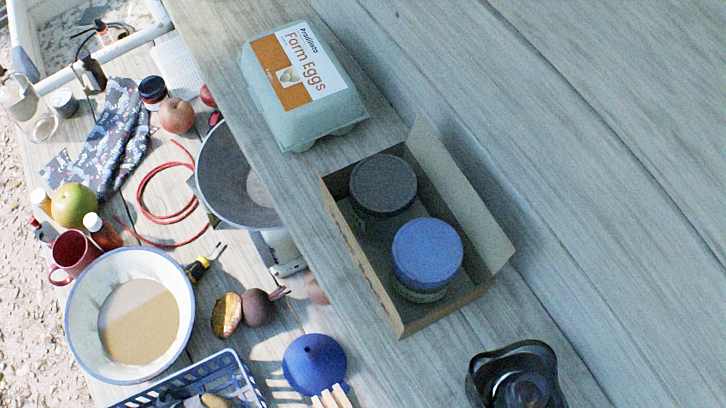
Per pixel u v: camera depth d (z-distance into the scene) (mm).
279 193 593
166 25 1308
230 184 841
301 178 602
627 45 282
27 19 1505
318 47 601
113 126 1163
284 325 967
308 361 866
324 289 544
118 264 952
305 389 897
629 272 379
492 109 453
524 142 433
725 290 289
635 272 372
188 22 722
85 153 1140
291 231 572
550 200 438
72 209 980
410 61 554
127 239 1044
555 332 519
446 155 495
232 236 1050
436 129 575
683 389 368
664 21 249
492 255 478
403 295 501
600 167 358
